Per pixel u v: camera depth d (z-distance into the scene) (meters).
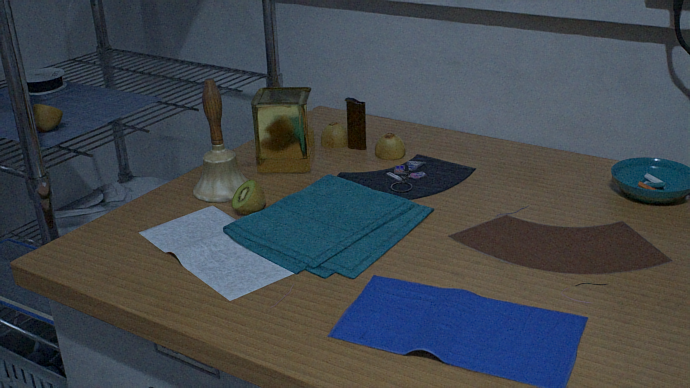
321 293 0.857
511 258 0.908
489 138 1.249
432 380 0.719
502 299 0.835
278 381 0.747
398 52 1.301
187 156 1.682
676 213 0.998
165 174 1.745
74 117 1.219
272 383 0.753
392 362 0.745
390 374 0.729
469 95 1.260
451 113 1.290
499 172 1.130
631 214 1.000
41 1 1.753
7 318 2.285
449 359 0.743
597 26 1.109
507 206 1.032
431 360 0.745
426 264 0.905
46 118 1.143
